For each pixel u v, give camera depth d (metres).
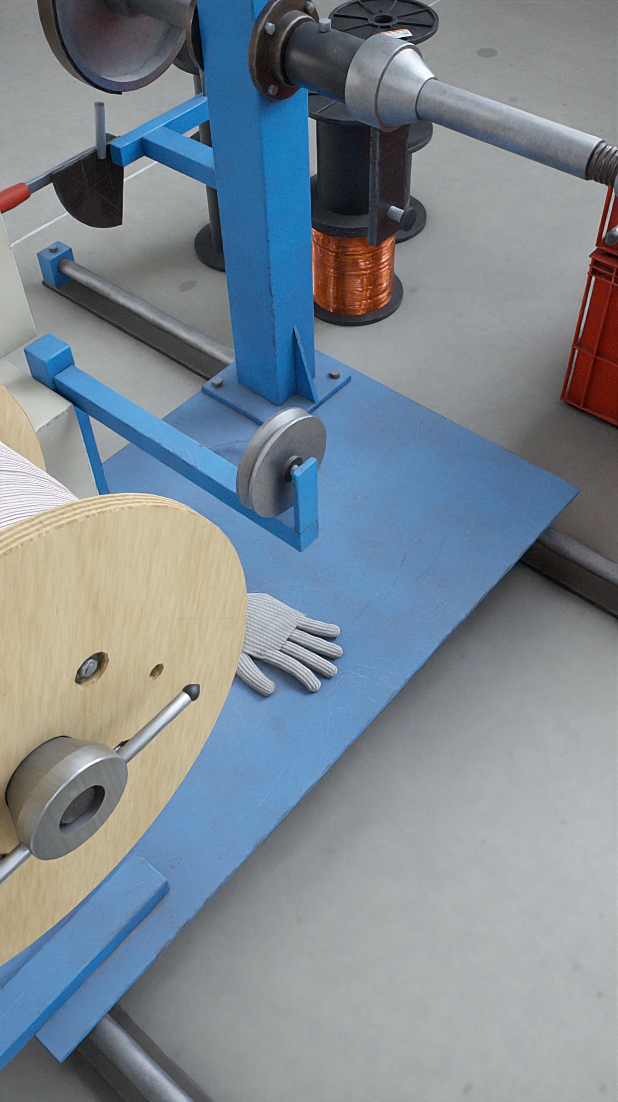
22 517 0.607
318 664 1.226
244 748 1.168
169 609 0.672
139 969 1.012
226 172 1.268
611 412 1.653
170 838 1.100
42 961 0.990
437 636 1.263
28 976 0.981
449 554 1.348
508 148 1.000
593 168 0.952
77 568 0.568
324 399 1.541
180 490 1.435
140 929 1.037
